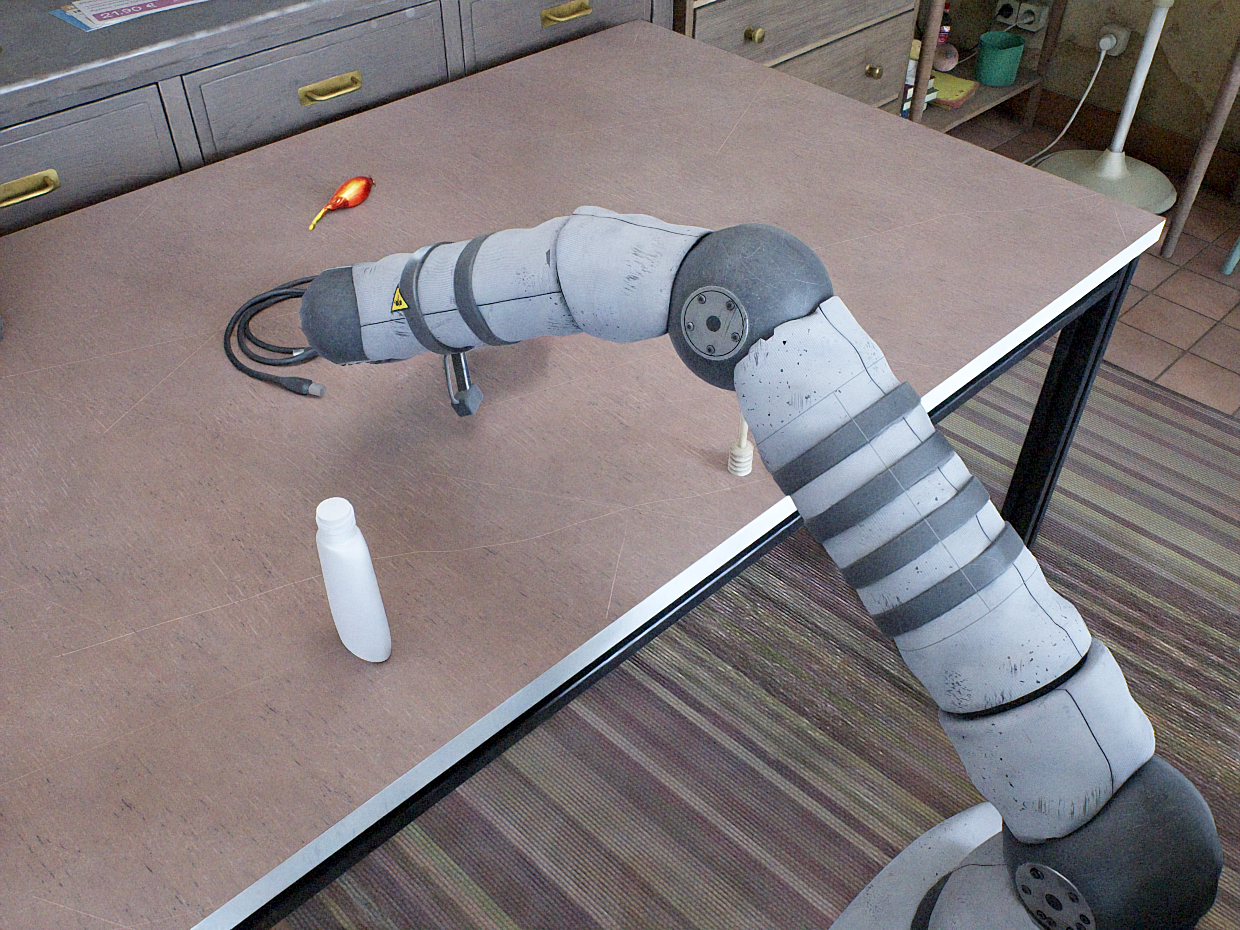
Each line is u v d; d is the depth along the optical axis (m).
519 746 1.594
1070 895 0.577
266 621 0.802
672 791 1.539
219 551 0.855
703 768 1.568
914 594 0.587
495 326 0.710
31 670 0.767
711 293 0.600
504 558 0.850
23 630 0.794
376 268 0.765
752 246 0.602
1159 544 1.907
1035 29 3.039
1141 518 1.955
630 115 1.461
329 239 1.214
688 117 1.457
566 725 1.622
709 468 0.930
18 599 0.816
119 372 1.029
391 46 1.521
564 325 0.687
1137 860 0.562
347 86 1.502
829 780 1.553
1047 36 2.982
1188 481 2.029
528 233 0.691
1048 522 1.947
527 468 0.929
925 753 1.587
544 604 0.815
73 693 0.752
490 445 0.951
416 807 0.757
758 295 0.592
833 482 0.593
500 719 0.758
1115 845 0.566
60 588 0.825
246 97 1.407
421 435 0.961
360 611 0.735
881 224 1.243
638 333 0.649
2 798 0.691
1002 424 2.153
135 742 0.723
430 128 1.429
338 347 0.794
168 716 0.739
